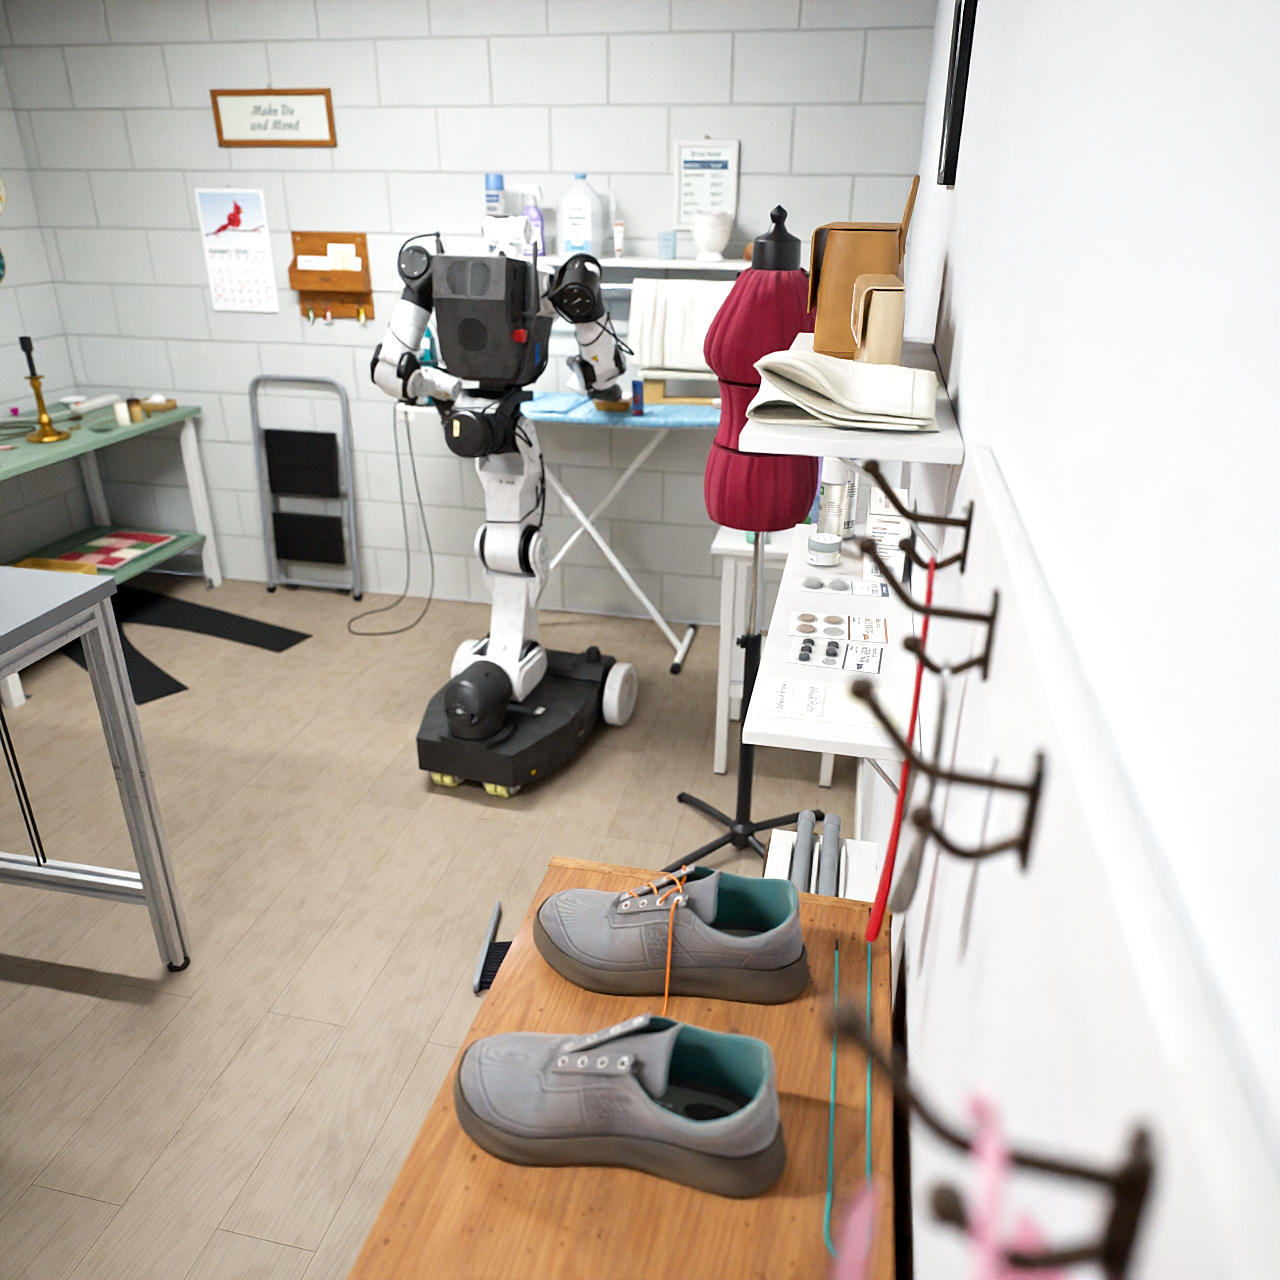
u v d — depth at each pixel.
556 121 3.310
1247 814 0.243
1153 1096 0.243
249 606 4.053
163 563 4.387
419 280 2.555
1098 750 0.356
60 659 3.593
